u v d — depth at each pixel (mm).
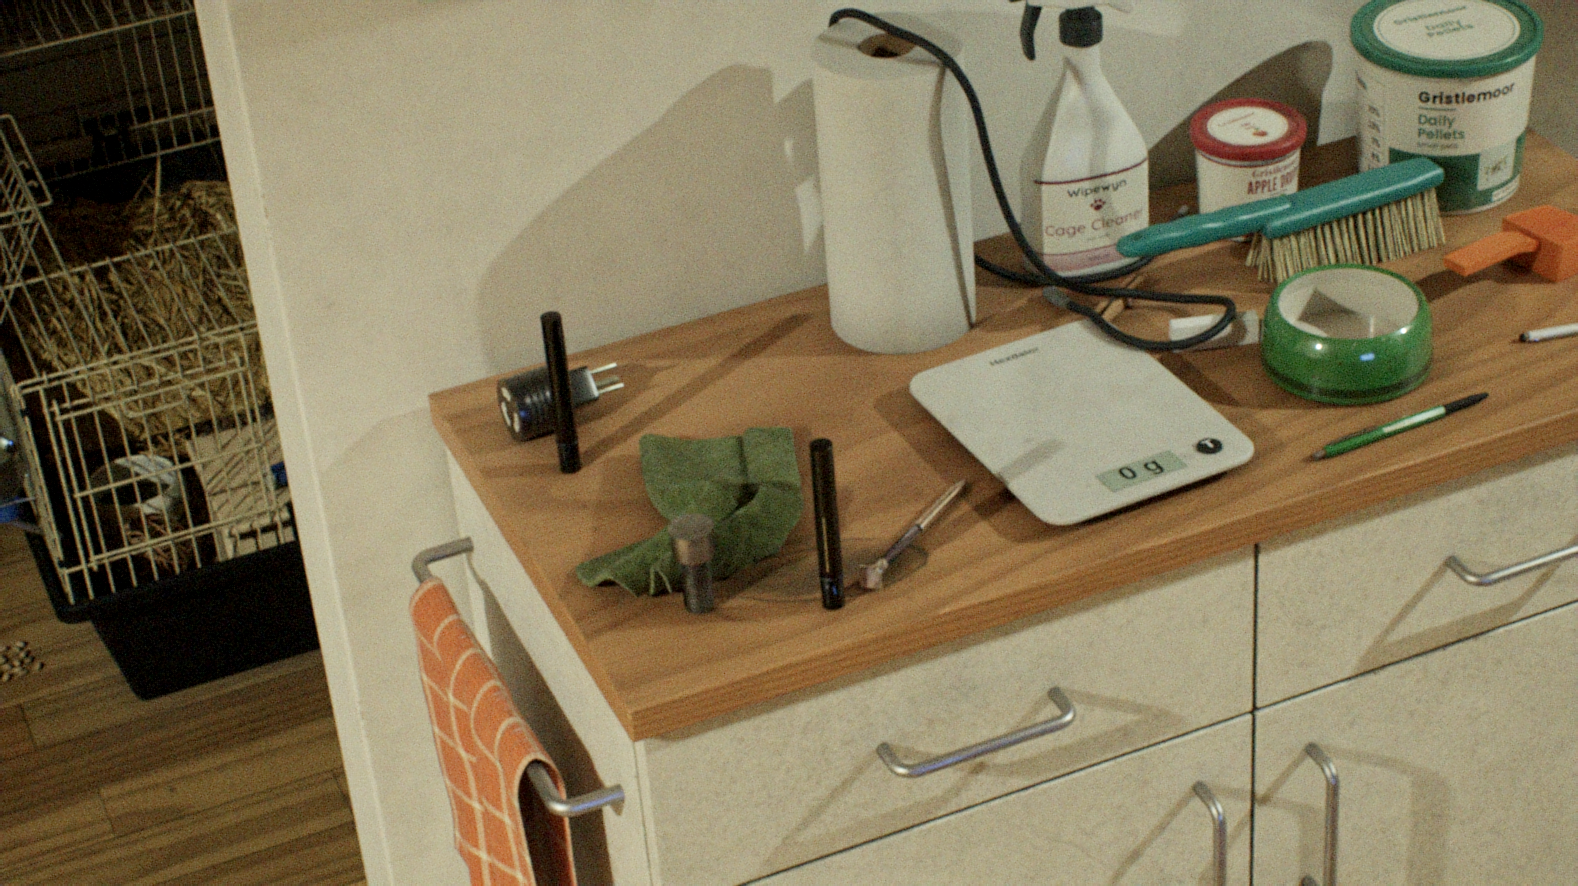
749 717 1991
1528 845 2381
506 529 2131
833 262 2261
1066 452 2112
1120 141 2292
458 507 2319
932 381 2201
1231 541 2072
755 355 2282
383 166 2182
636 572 2009
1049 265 2331
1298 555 2122
